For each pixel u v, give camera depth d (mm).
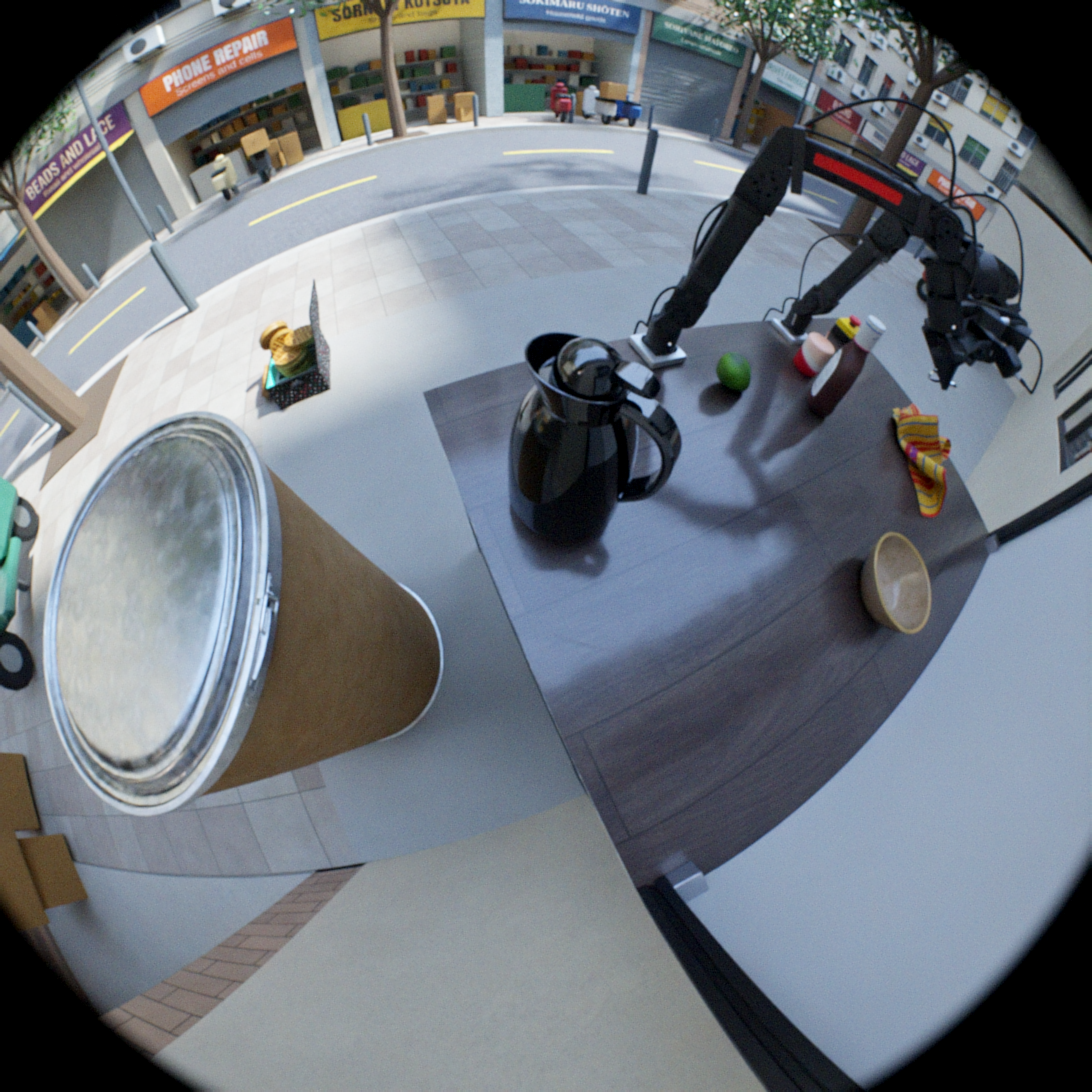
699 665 437
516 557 487
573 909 429
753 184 275
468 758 1028
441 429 561
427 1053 140
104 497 345
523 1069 115
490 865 695
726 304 1939
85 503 345
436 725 1063
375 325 1751
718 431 577
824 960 109
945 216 146
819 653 438
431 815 949
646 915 350
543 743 1052
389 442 1447
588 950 312
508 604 464
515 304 1812
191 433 385
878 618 418
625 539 499
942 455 594
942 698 313
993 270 140
